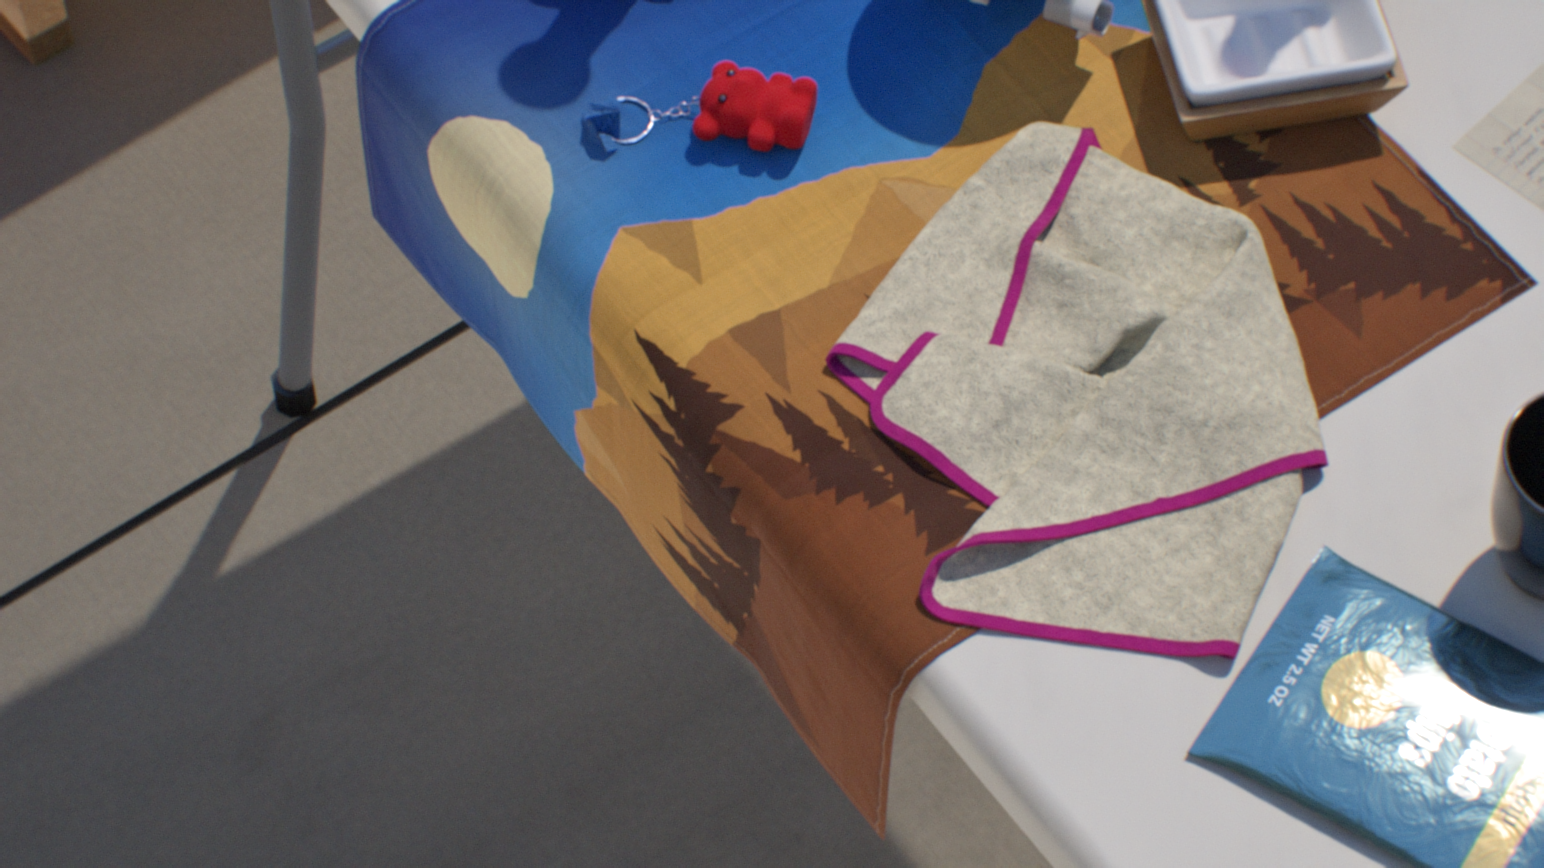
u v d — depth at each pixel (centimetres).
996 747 180.1
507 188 198.3
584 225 196.3
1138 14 204.3
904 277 193.3
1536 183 198.5
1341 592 183.3
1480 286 194.6
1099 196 195.7
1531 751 178.3
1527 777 177.6
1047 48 202.9
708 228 196.2
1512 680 180.6
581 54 202.5
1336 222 196.8
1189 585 184.2
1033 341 191.7
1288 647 181.7
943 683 182.0
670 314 193.1
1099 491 186.7
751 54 202.6
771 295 193.9
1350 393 190.9
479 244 203.9
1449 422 190.2
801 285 194.3
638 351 193.0
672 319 193.0
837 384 190.8
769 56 202.5
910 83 201.6
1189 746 179.9
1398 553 185.9
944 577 184.3
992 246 194.7
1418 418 190.3
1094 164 197.3
